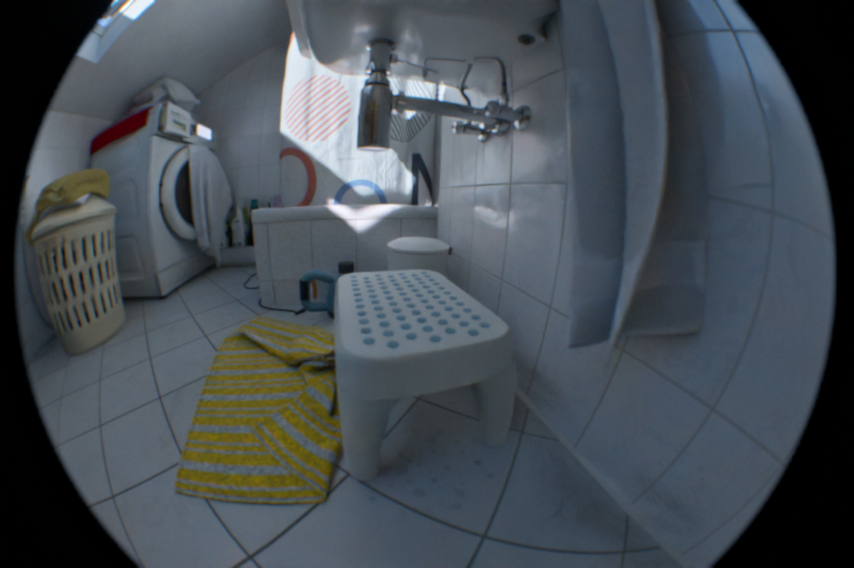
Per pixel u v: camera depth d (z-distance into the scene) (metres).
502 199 0.508
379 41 0.338
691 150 0.124
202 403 0.318
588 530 0.155
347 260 0.840
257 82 1.089
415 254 0.630
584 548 0.130
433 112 0.423
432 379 0.262
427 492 0.257
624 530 0.129
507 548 0.163
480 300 0.623
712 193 0.126
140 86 0.428
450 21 0.280
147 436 0.182
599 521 0.162
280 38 0.997
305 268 0.803
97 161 0.352
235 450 0.254
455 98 0.674
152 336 0.458
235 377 0.419
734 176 0.095
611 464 0.224
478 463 0.305
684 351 0.164
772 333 0.056
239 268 1.218
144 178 0.534
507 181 0.484
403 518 0.215
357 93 0.735
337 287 0.445
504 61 0.394
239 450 0.257
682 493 0.096
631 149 0.134
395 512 0.223
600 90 0.148
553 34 0.270
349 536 0.178
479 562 0.148
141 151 0.490
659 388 0.187
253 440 0.286
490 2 0.230
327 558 0.140
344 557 0.147
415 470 0.294
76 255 0.199
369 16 0.262
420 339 0.287
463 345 0.274
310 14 0.255
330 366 0.509
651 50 0.075
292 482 0.236
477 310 0.371
